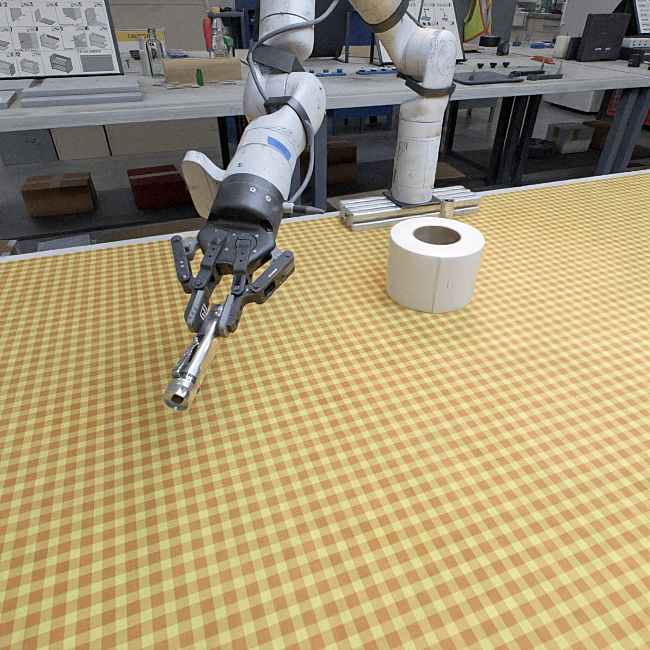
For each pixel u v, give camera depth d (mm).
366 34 4103
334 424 584
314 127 599
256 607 410
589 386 644
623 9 2617
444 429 579
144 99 1467
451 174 2954
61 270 892
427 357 692
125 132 3846
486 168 3093
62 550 450
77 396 619
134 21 3476
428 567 440
